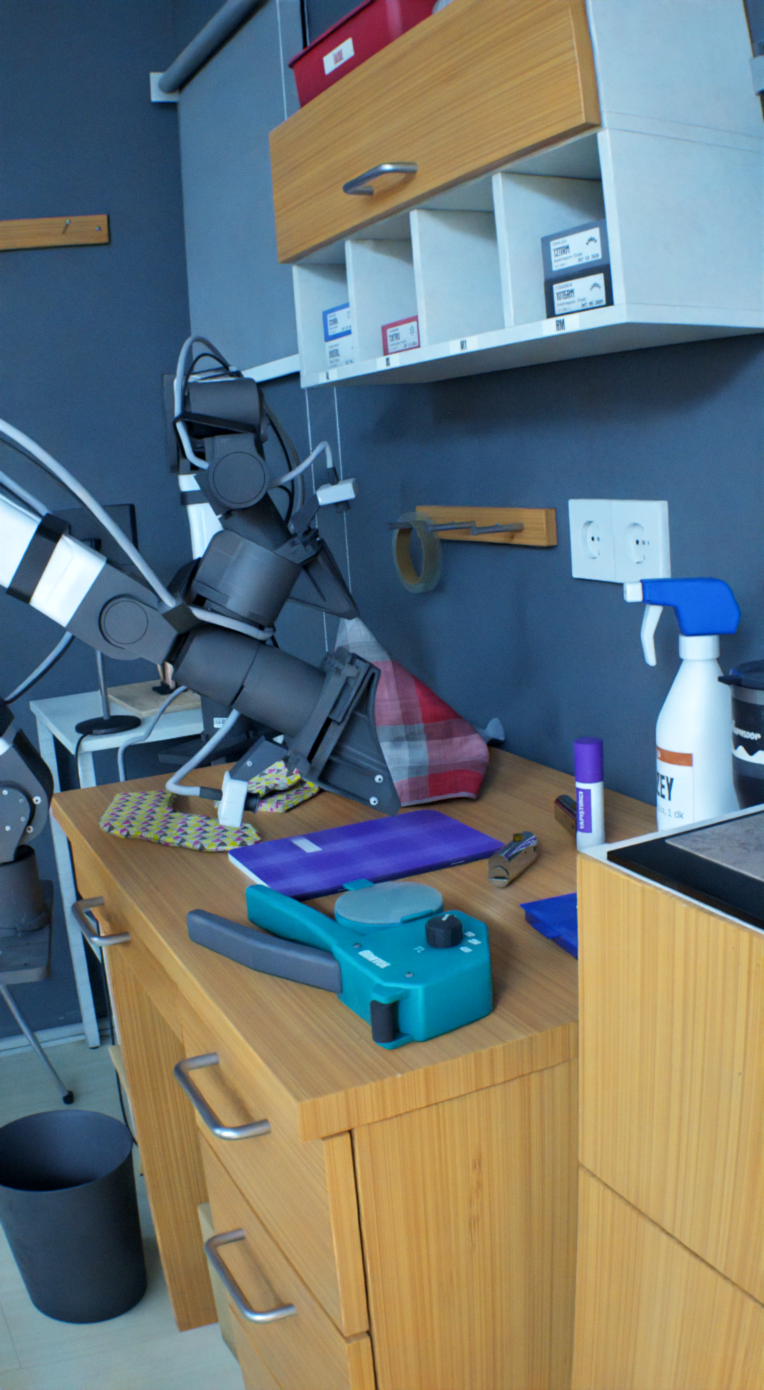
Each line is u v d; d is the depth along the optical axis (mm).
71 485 781
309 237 1266
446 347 1071
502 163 917
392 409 1570
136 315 2270
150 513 2350
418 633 1604
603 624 1212
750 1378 487
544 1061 716
